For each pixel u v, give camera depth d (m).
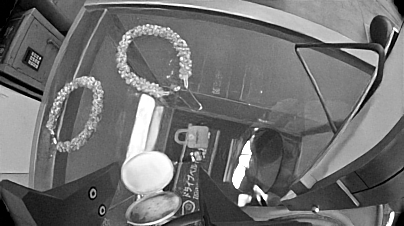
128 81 0.132
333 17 1.193
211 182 0.098
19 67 0.693
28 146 0.818
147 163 0.128
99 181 0.096
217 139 0.587
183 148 0.582
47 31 0.841
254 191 0.336
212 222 0.065
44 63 0.907
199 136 0.366
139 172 0.127
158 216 0.100
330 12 1.202
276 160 0.344
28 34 0.687
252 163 0.341
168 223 0.115
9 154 0.644
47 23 0.812
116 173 0.116
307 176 0.051
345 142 0.060
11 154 0.661
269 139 0.348
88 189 0.085
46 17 0.944
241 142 0.589
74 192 0.074
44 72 0.929
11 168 0.653
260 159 0.343
